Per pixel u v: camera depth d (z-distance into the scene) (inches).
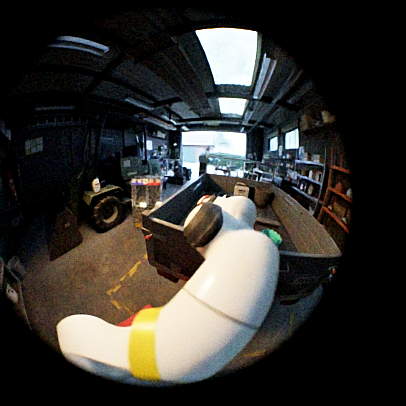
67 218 42.45
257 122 112.31
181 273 20.05
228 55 26.11
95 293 26.33
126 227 69.76
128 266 41.80
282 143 86.87
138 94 105.24
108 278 34.33
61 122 69.01
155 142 238.20
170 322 2.09
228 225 6.09
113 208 70.17
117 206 69.20
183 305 2.59
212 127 222.60
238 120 141.92
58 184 89.93
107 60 34.86
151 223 19.38
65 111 69.92
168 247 19.16
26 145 42.80
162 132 253.30
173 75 46.09
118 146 157.28
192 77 46.42
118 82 66.38
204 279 3.18
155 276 37.88
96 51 15.81
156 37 13.50
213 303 2.10
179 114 185.92
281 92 26.90
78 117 88.10
